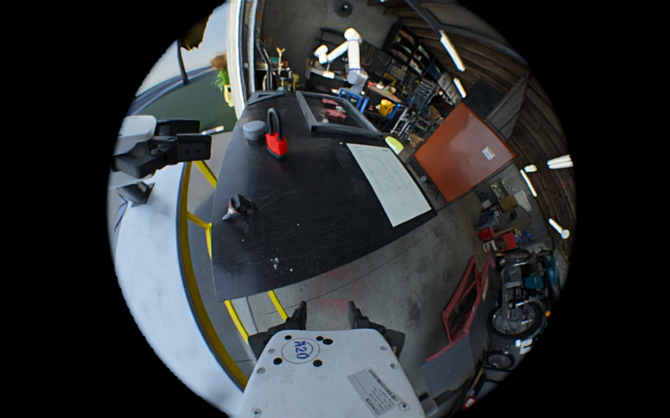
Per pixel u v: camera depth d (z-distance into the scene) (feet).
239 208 0.480
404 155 8.300
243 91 2.561
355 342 0.208
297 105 1.377
